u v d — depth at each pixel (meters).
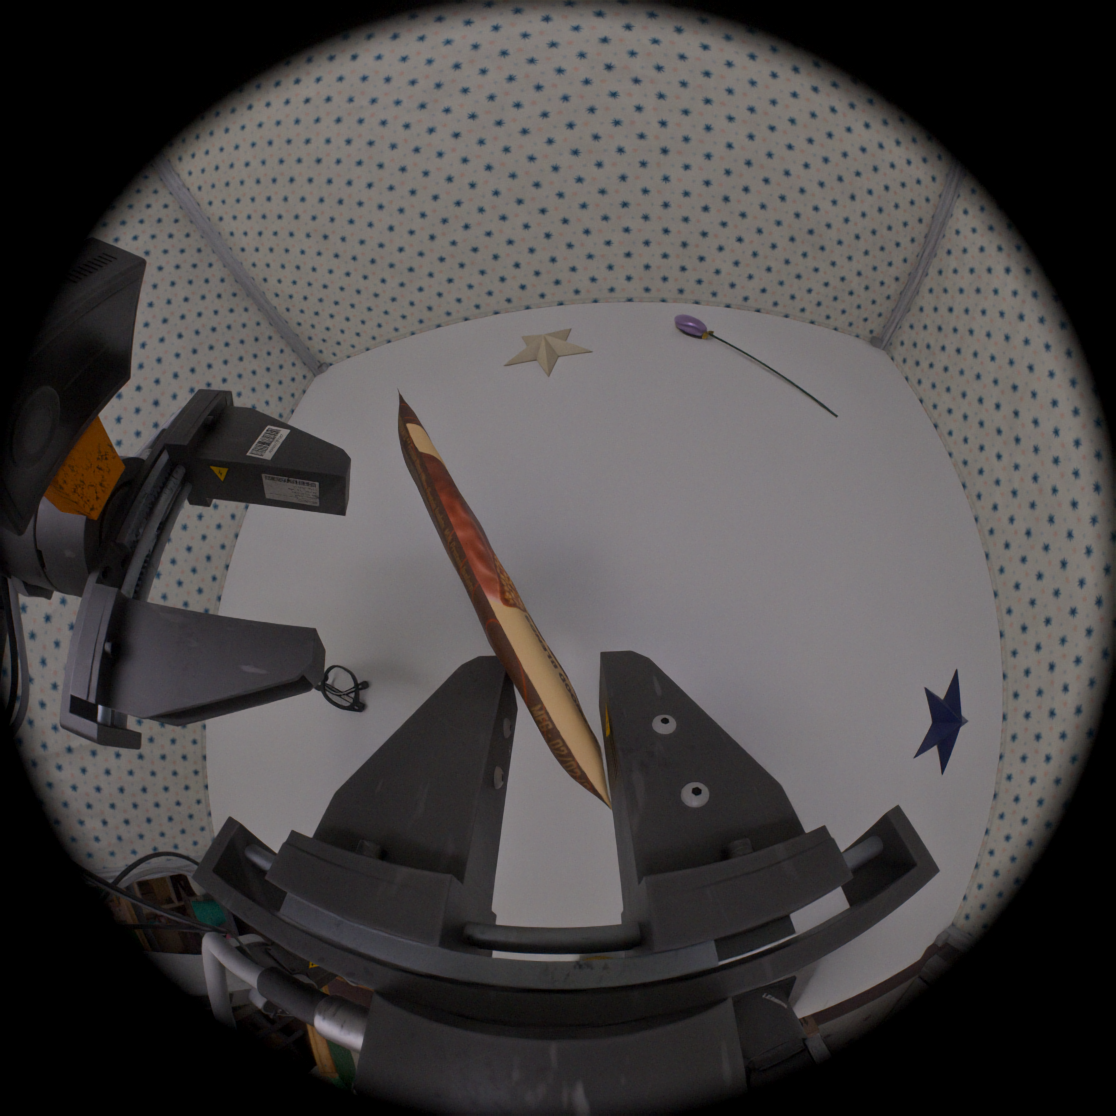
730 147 0.146
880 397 0.309
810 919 0.124
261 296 0.332
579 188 0.257
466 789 0.056
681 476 0.313
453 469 0.364
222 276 0.231
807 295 0.333
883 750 0.178
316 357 0.528
